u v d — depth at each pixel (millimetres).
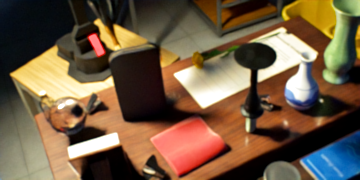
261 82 1220
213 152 1031
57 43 1644
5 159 2139
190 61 1322
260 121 1110
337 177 972
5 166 2105
